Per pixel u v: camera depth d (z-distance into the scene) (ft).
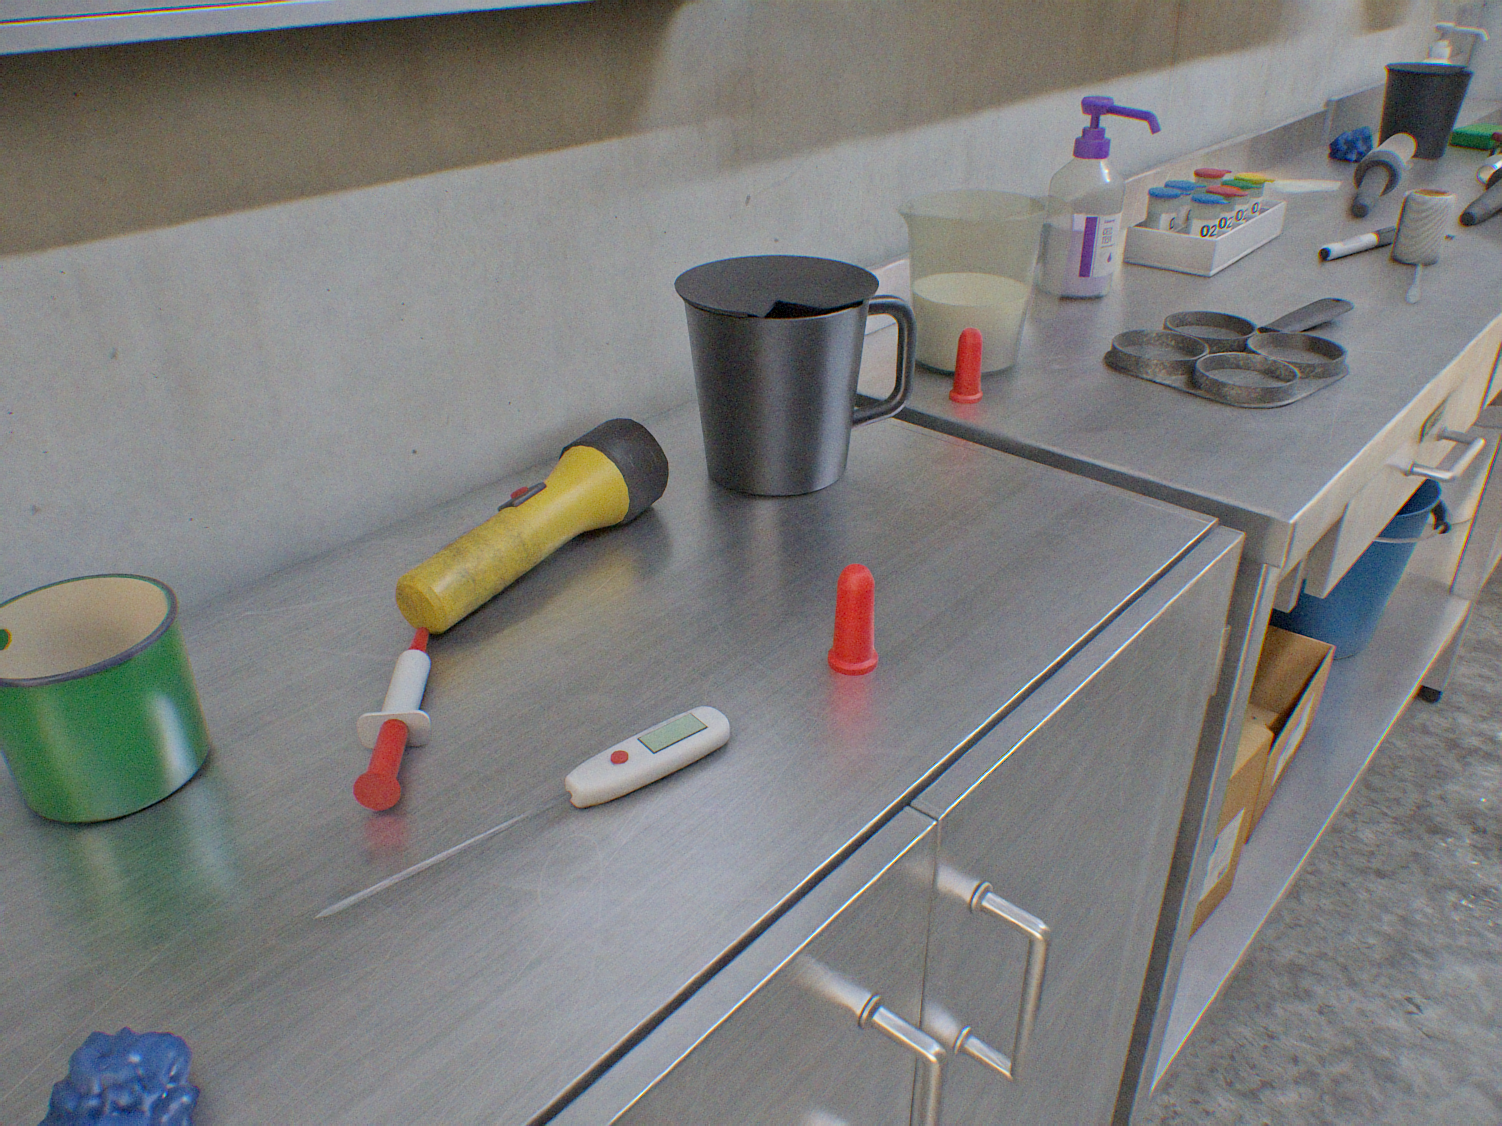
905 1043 1.703
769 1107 1.600
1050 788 2.059
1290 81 5.747
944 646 2.099
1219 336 3.517
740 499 2.619
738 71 2.890
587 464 2.398
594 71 2.561
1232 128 5.379
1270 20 5.314
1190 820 3.054
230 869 1.629
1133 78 4.481
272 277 2.160
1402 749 6.435
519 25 2.382
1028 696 2.007
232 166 2.040
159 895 1.587
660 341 2.990
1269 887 4.581
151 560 2.159
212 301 2.090
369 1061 1.356
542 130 2.508
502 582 2.202
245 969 1.475
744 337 2.411
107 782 1.677
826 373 2.477
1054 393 3.157
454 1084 1.329
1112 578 2.301
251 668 2.058
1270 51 5.431
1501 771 6.262
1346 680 5.782
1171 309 3.788
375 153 2.235
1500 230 4.658
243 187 2.066
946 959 1.938
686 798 1.751
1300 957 5.182
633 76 2.647
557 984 1.452
